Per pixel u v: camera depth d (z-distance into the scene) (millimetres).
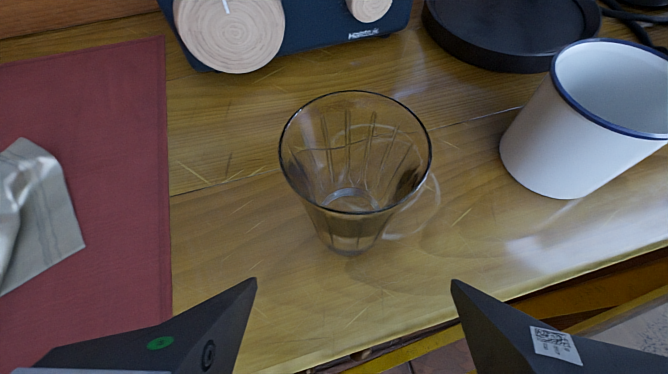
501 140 254
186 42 252
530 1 334
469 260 211
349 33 306
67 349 78
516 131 228
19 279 208
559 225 222
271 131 272
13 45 342
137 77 310
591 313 656
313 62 316
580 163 194
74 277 210
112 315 197
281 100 290
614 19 341
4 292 204
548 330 84
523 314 94
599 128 171
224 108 287
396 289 202
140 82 306
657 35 325
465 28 313
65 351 77
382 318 194
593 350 75
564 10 325
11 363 185
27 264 213
